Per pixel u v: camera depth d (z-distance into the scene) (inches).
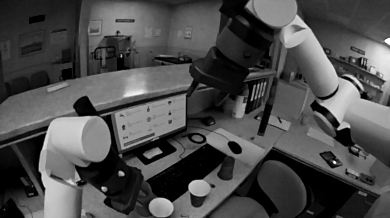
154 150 33.19
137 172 13.31
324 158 34.90
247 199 34.23
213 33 175.88
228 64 11.34
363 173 25.72
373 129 5.69
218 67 11.77
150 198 18.02
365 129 6.47
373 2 36.39
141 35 194.29
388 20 38.80
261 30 9.03
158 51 224.96
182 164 29.99
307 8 108.14
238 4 9.00
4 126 7.12
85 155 6.36
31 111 11.41
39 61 81.89
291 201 24.21
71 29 97.02
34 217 9.57
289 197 25.12
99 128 7.68
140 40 196.35
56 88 18.55
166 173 27.06
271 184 30.57
